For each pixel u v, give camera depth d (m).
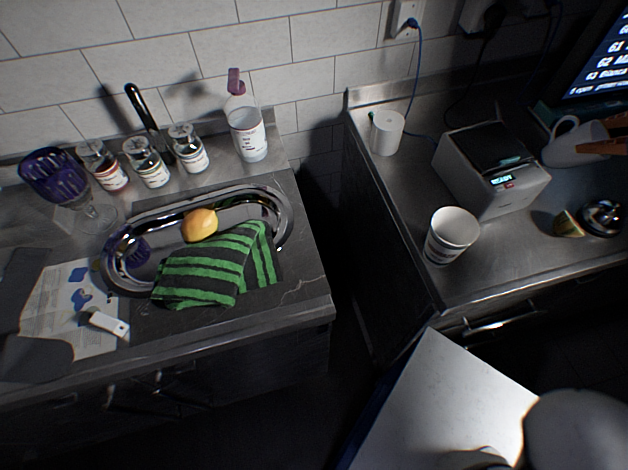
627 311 1.532
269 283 0.650
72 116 0.765
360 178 0.967
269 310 0.636
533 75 0.910
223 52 0.738
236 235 0.647
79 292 0.661
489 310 0.825
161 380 0.685
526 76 1.002
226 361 0.758
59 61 0.668
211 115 0.858
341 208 1.301
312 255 0.693
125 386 0.709
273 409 1.346
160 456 1.270
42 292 0.662
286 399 1.365
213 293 0.589
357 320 1.531
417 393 0.647
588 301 1.172
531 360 1.428
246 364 0.828
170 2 0.637
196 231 0.661
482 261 0.682
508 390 0.647
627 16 0.604
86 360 0.593
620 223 0.678
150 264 0.688
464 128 0.736
